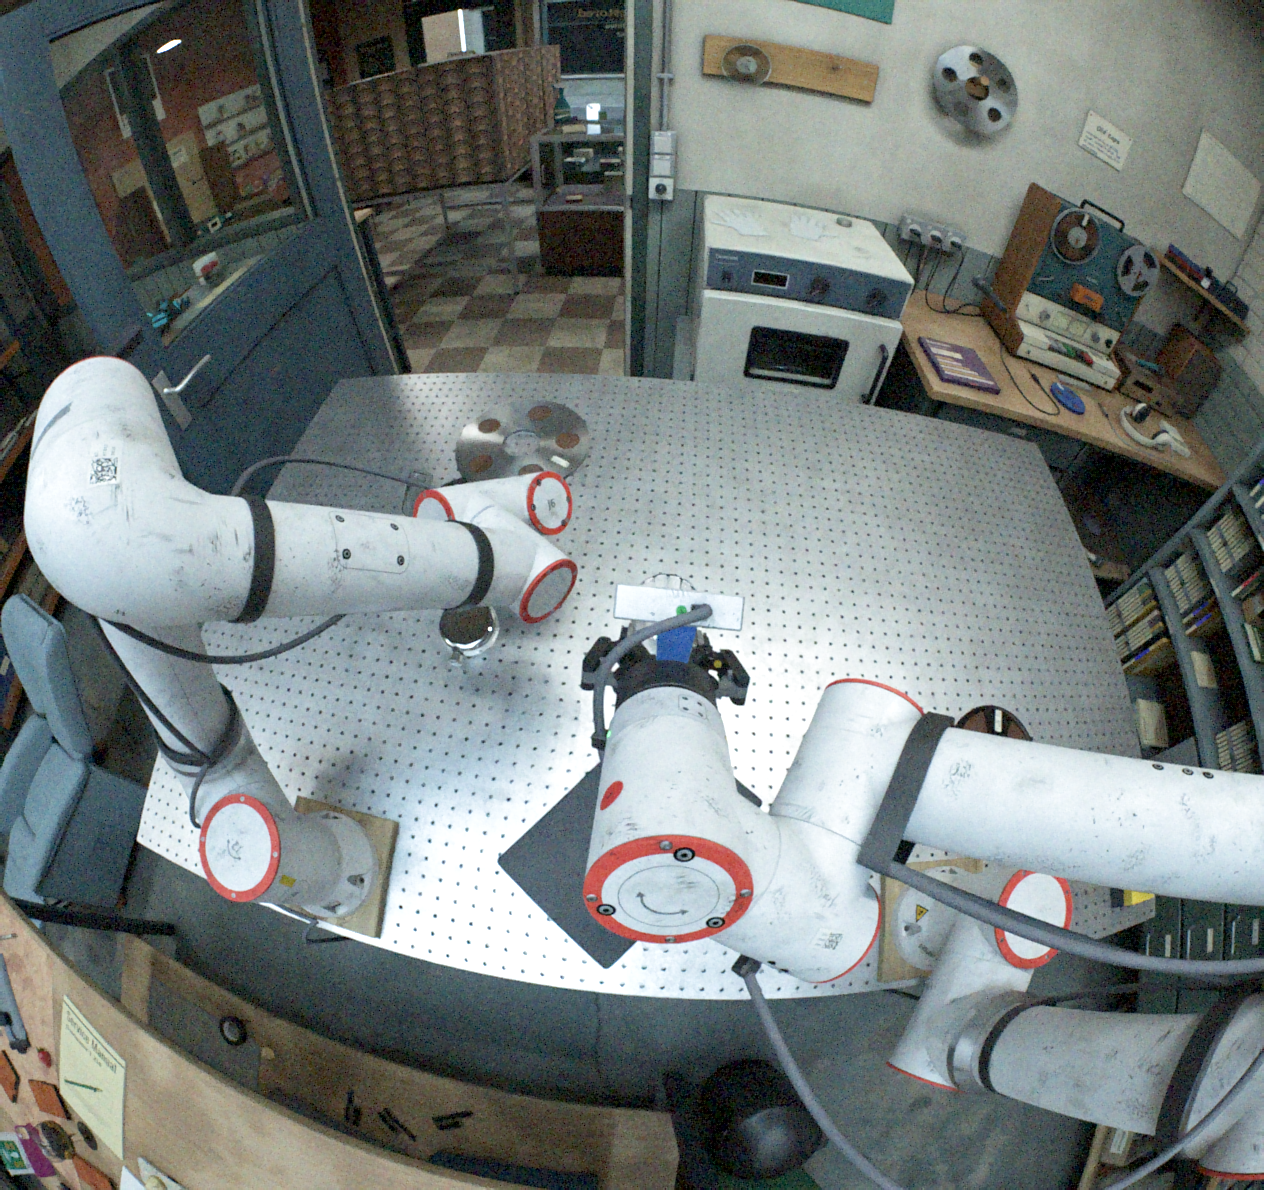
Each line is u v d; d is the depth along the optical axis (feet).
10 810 2.769
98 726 4.658
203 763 1.365
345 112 5.670
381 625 2.622
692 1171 1.676
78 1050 1.031
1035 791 0.706
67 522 0.534
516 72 5.979
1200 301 3.109
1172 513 4.527
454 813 2.147
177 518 0.685
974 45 2.102
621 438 3.322
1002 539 2.963
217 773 1.452
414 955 1.806
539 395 3.559
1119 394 3.911
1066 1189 1.601
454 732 2.341
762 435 3.361
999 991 1.064
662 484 3.118
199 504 0.737
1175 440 3.511
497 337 8.450
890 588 2.758
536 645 2.577
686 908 0.724
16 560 4.341
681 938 0.752
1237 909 1.633
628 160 3.839
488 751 2.300
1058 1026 0.725
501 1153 2.431
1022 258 3.435
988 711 2.337
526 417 3.389
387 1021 3.458
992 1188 2.028
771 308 3.541
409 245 11.187
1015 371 3.811
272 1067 2.566
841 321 3.525
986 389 3.544
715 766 0.876
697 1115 3.088
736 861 0.686
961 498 3.133
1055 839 0.653
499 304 9.099
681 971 1.812
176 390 2.744
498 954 1.836
